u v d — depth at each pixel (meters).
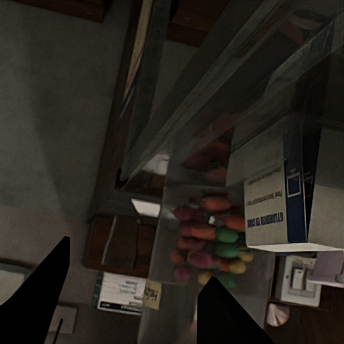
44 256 1.227
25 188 1.242
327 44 0.196
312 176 0.233
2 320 0.103
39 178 1.251
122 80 1.012
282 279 0.984
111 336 1.229
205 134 0.350
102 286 0.988
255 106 0.278
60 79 1.297
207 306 0.157
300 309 1.328
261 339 0.136
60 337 1.207
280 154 0.256
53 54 1.303
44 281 0.122
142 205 0.661
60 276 0.127
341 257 0.512
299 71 0.224
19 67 1.282
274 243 0.265
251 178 0.302
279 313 1.065
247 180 0.310
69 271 1.233
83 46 1.321
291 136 0.242
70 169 1.269
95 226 0.965
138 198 0.623
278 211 0.258
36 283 0.120
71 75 1.304
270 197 0.270
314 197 0.228
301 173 0.230
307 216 0.230
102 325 1.229
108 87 1.318
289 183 0.244
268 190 0.273
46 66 1.295
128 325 1.240
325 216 0.228
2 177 1.235
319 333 1.205
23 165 1.249
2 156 1.242
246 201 0.311
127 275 0.962
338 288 1.164
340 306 1.141
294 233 0.237
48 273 0.126
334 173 0.231
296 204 0.236
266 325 1.305
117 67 1.330
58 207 1.250
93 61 1.320
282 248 0.277
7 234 1.218
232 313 0.143
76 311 1.208
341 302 1.141
